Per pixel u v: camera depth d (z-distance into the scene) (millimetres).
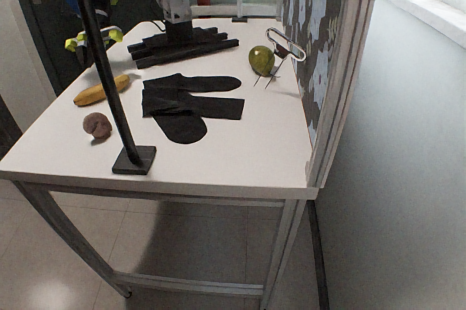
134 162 418
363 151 672
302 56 549
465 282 280
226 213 1269
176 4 672
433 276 351
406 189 459
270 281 689
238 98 571
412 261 415
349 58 249
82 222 1224
